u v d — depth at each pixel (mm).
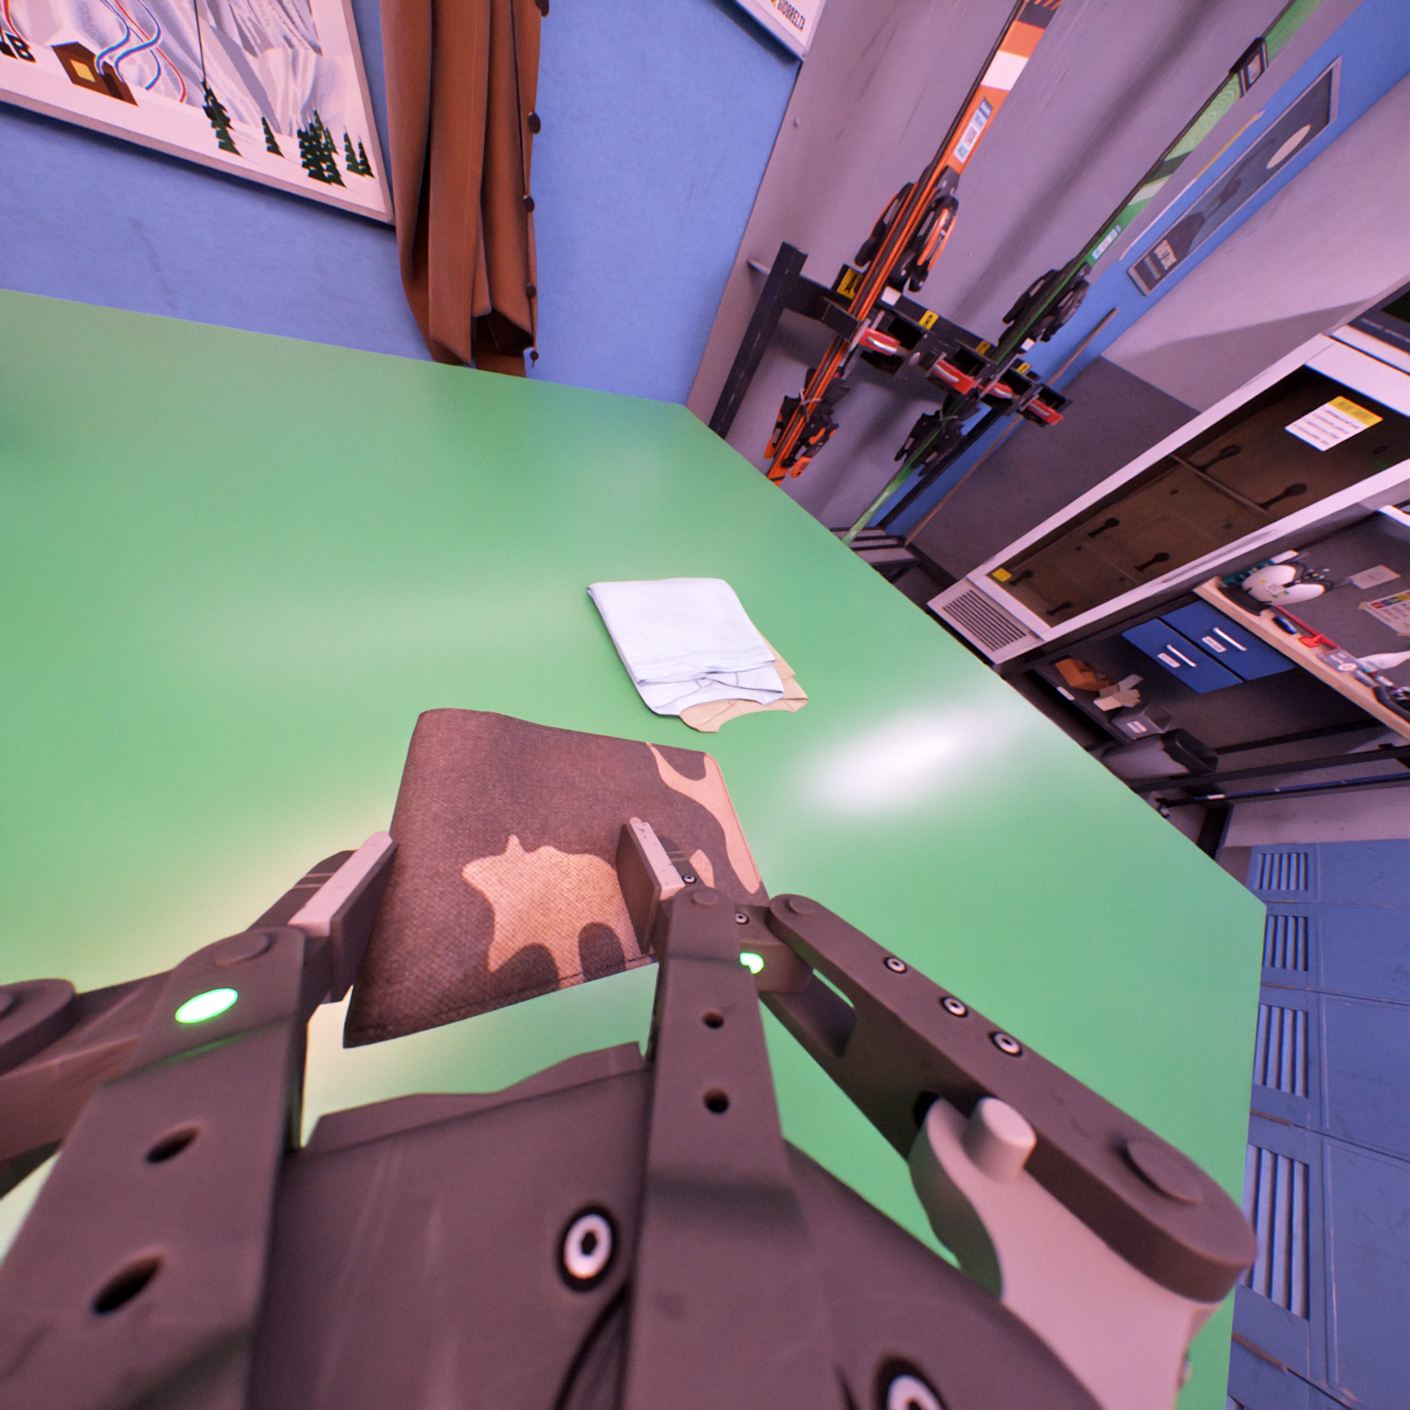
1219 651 1632
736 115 700
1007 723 474
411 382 457
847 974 63
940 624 2422
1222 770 2136
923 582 2683
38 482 254
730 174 765
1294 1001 1123
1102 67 854
